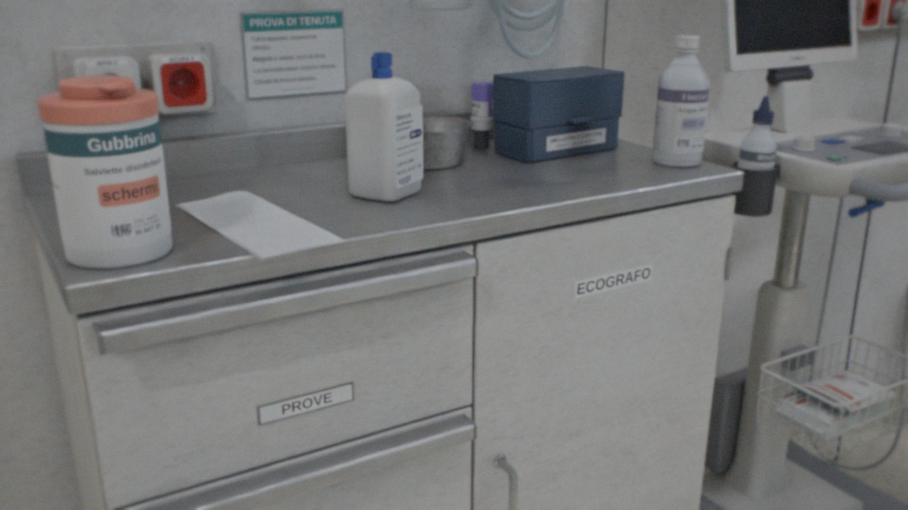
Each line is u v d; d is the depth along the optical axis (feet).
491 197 3.594
